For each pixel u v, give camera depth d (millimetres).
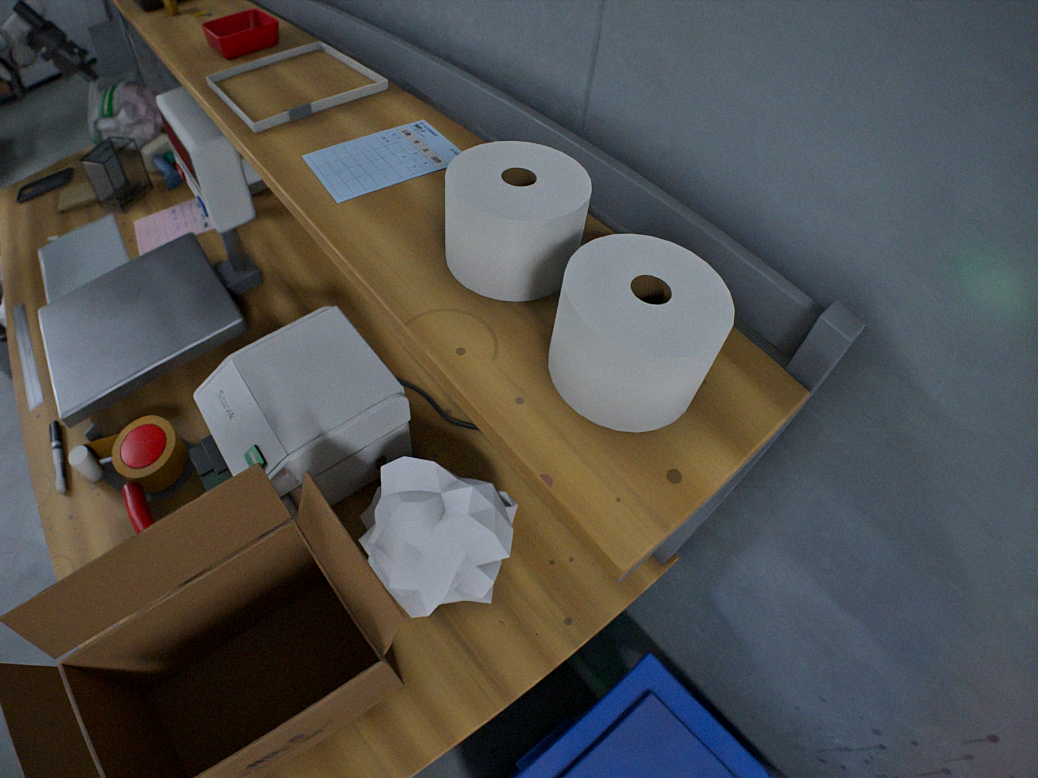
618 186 477
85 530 699
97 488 740
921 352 350
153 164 1200
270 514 517
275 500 513
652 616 935
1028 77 204
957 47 231
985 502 345
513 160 417
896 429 396
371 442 697
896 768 545
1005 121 229
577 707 1344
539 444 361
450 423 840
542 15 484
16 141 3047
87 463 711
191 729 560
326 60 712
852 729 596
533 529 747
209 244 1066
